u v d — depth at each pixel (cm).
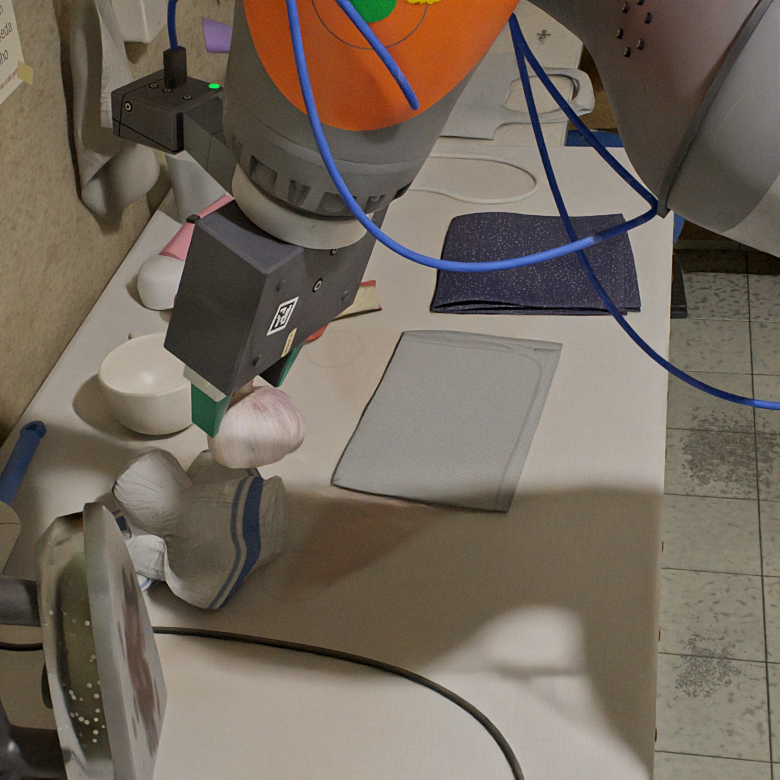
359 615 113.0
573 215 165.3
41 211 145.9
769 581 236.4
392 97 59.3
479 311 148.7
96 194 157.0
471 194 171.3
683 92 58.5
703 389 73.5
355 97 59.1
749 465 261.8
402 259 159.4
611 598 112.8
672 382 285.1
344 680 107.4
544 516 121.5
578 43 219.7
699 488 257.3
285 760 101.4
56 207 149.4
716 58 57.1
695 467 262.2
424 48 57.3
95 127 148.5
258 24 59.1
